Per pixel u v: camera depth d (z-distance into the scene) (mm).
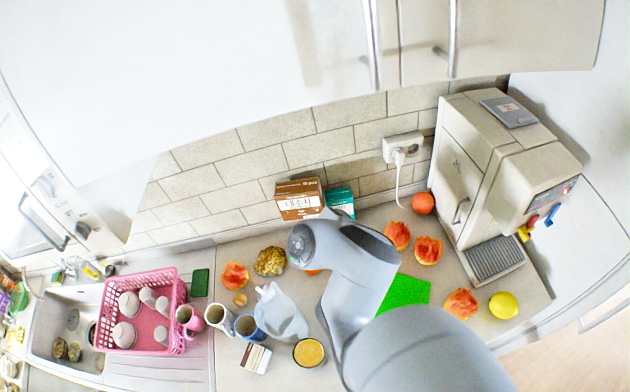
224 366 616
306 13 220
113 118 248
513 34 248
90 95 219
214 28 213
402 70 278
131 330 685
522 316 533
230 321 667
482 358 115
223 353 645
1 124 179
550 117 490
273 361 616
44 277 937
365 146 752
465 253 705
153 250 906
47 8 130
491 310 559
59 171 269
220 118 283
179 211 802
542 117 521
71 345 810
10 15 104
